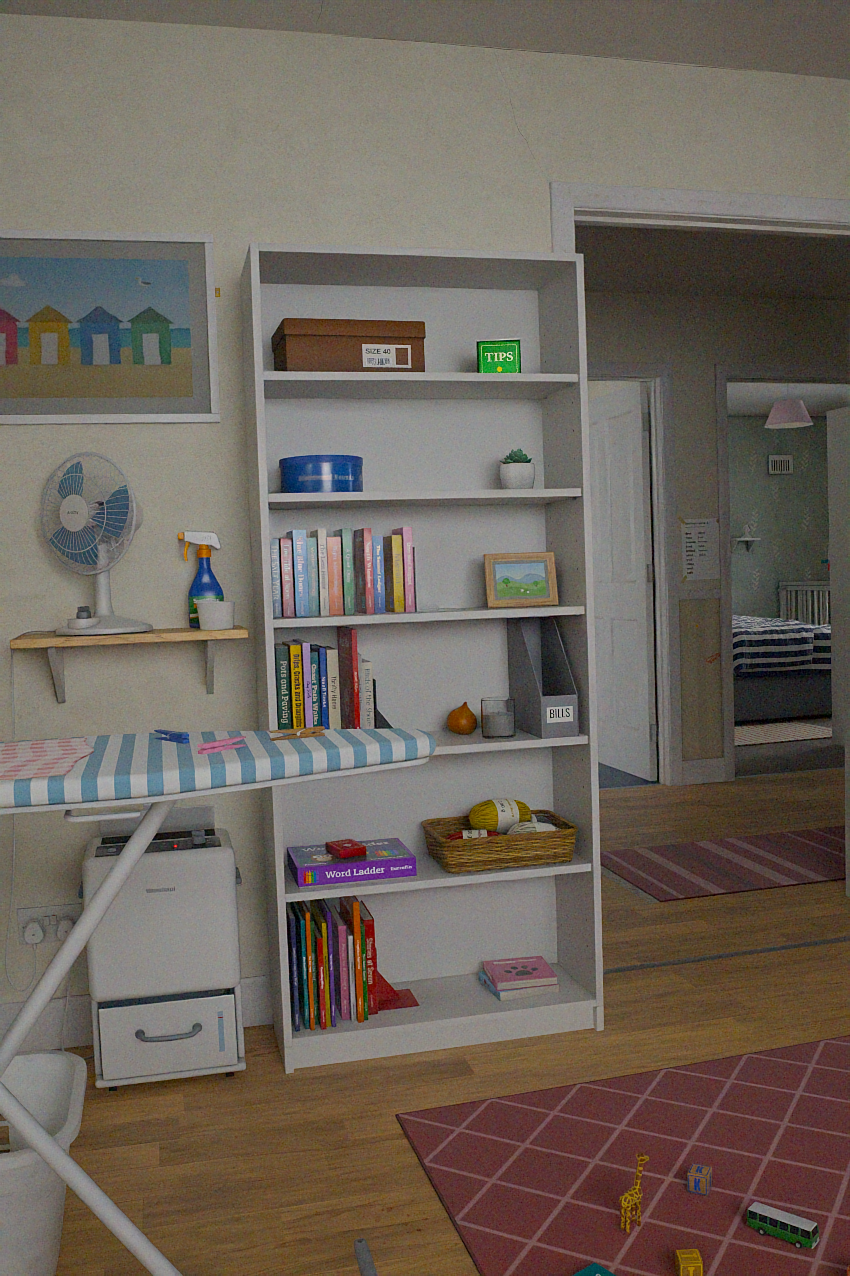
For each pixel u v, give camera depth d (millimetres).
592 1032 2600
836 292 5423
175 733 1449
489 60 2749
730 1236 1762
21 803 1189
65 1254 1780
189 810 2506
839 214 2984
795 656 7428
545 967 2702
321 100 2657
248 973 2708
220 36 2594
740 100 2913
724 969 2972
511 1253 1743
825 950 3082
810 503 10126
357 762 1366
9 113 2493
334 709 2510
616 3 2548
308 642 2461
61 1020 2595
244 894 2698
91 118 2535
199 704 2653
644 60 2845
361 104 2680
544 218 2801
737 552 9973
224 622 2459
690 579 5463
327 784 2697
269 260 2419
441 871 2574
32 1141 1337
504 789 2804
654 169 2864
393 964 2756
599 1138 2095
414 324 2476
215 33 2591
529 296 2763
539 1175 1972
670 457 5395
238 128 2614
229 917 2383
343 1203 1914
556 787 2807
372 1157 2067
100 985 2324
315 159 2660
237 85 2609
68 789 1198
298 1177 2004
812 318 5562
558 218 2793
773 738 6801
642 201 2848
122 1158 2086
